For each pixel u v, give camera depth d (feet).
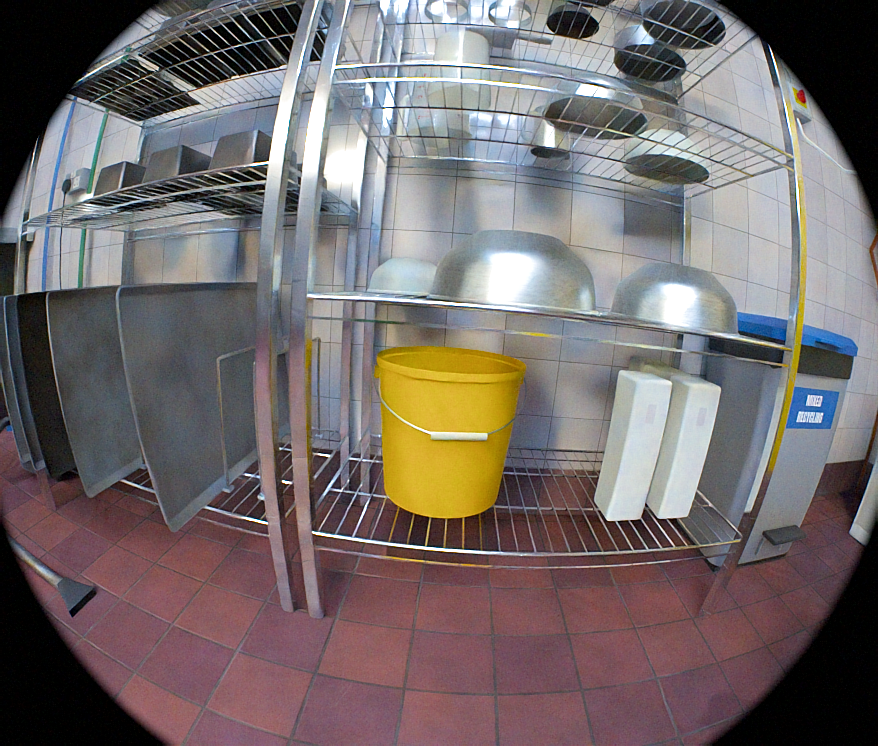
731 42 2.584
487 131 3.117
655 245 3.213
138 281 3.549
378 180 3.135
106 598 1.749
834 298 3.094
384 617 2.306
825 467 3.500
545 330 3.429
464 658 1.990
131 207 2.417
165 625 1.760
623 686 1.658
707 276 1.988
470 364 2.936
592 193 3.168
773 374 2.222
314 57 2.461
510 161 3.061
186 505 1.985
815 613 1.704
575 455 3.420
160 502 1.699
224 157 1.867
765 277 3.159
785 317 3.215
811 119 2.446
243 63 2.479
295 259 1.772
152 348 1.841
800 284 1.614
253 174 2.365
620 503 2.284
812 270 3.071
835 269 3.022
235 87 3.094
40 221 1.951
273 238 1.760
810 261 3.054
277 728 1.305
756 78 2.658
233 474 2.513
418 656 1.989
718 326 1.884
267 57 2.468
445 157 3.123
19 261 1.875
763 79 2.642
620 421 2.317
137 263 3.510
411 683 1.773
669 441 2.324
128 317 1.642
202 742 1.056
